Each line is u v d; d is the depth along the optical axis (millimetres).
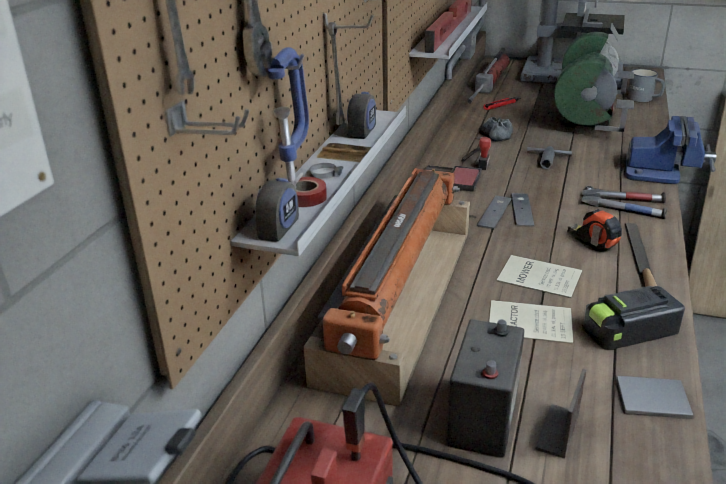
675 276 1436
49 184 640
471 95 2418
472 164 1931
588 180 1826
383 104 1602
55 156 646
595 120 2035
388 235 1254
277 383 1170
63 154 656
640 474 1006
